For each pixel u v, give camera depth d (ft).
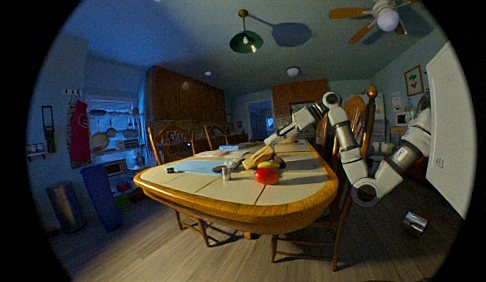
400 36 3.073
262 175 1.154
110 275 1.318
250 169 1.809
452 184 0.233
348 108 1.951
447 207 1.580
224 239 3.057
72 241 1.656
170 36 3.864
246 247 2.741
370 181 0.850
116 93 5.122
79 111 2.828
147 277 1.593
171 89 6.841
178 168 2.128
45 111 1.752
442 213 1.543
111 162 4.283
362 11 2.192
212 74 8.470
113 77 4.509
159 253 2.324
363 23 3.172
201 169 1.971
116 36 2.709
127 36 2.966
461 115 0.189
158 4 2.256
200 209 0.940
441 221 1.380
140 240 2.629
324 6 2.850
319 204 0.778
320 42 5.096
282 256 2.343
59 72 1.866
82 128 2.989
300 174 1.388
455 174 0.223
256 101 14.342
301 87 11.184
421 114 0.542
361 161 0.933
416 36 2.615
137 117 6.271
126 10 1.967
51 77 1.681
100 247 1.919
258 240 2.962
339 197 1.886
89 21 1.582
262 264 2.190
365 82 9.254
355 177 0.969
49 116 1.912
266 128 25.962
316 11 3.153
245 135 14.720
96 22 1.762
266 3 2.981
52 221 1.668
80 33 1.722
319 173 1.336
